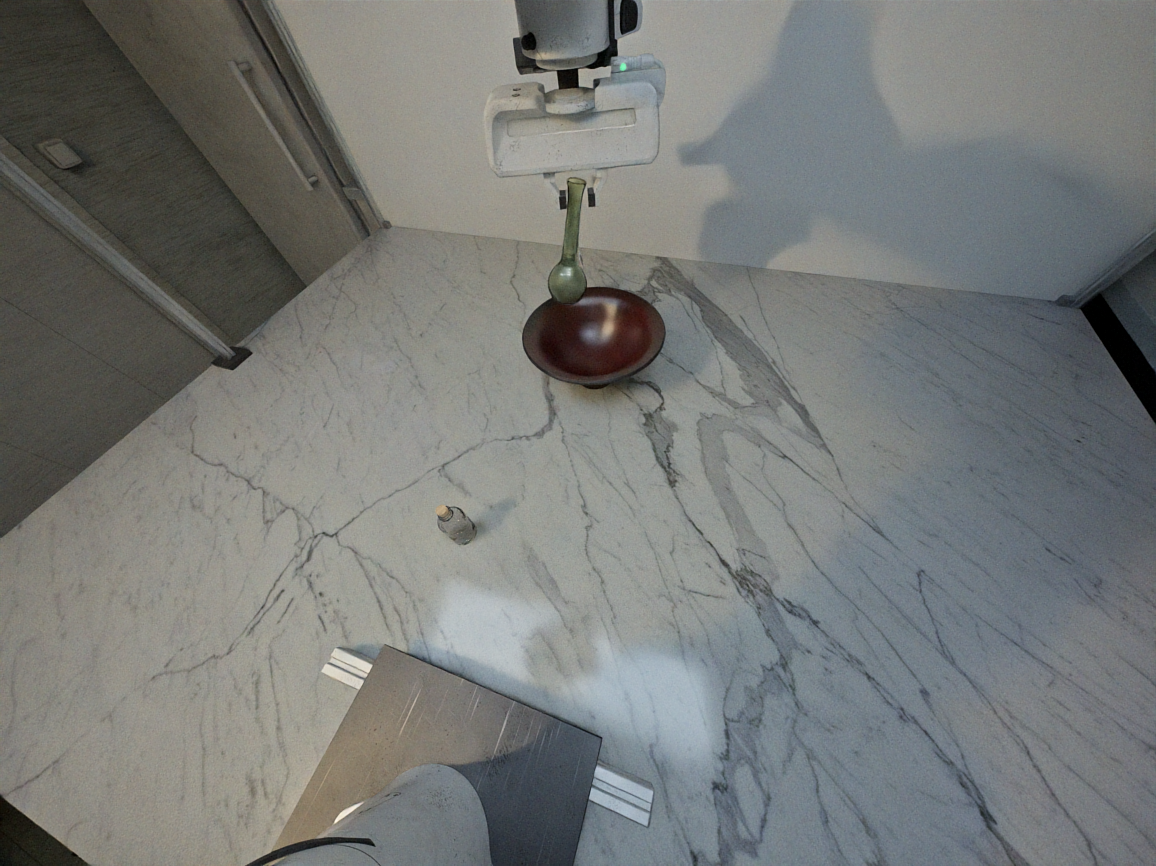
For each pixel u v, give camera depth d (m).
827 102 0.659
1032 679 0.430
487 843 0.354
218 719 0.459
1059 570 0.494
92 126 1.212
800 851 0.366
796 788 0.391
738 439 0.644
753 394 0.699
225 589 0.551
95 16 1.137
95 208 1.257
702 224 0.889
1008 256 0.755
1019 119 0.606
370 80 0.863
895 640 0.461
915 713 0.420
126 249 1.336
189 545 0.596
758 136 0.726
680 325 0.824
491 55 0.755
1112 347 1.386
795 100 0.670
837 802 0.383
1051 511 0.539
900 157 0.687
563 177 0.902
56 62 1.124
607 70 0.717
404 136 0.943
